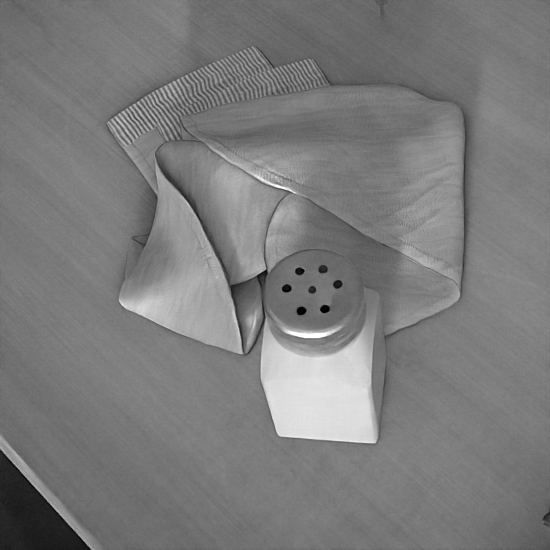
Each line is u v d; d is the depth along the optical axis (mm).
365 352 503
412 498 535
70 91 687
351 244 607
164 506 545
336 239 610
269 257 600
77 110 679
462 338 575
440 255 588
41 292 615
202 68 682
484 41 675
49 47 707
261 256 600
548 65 661
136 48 700
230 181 615
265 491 544
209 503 543
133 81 686
